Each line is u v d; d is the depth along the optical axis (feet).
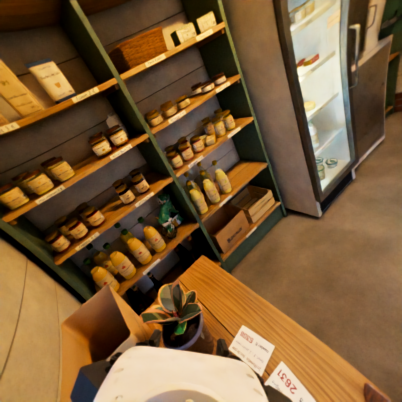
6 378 2.157
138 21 5.028
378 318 4.489
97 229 4.354
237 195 7.406
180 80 5.757
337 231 6.227
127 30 4.942
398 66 8.915
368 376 4.044
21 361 2.337
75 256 5.188
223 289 2.631
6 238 3.796
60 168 3.853
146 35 4.265
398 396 3.889
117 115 4.736
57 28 4.378
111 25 4.781
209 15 4.864
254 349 2.027
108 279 4.663
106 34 4.756
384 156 7.813
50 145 4.571
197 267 3.064
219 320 2.367
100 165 4.100
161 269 6.476
